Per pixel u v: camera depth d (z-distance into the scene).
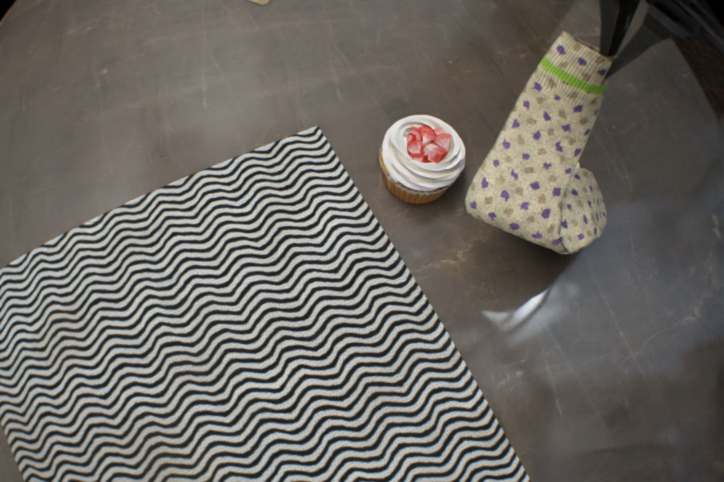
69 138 0.447
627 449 0.365
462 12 0.544
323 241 0.419
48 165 0.434
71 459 0.335
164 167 0.439
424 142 0.409
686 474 0.355
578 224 0.377
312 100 0.477
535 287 0.416
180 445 0.349
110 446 0.343
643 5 0.598
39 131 0.450
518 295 0.413
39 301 0.382
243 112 0.467
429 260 0.420
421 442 0.361
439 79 0.498
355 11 0.532
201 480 0.340
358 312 0.398
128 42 0.500
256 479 0.344
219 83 0.480
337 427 0.363
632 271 0.428
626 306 0.415
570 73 0.316
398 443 0.360
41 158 0.437
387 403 0.372
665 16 0.232
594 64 0.303
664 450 0.365
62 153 0.440
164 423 0.354
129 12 0.521
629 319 0.410
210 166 0.442
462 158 0.415
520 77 0.509
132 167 0.438
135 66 0.486
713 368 0.395
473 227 0.435
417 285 0.409
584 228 0.378
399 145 0.403
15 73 0.482
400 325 0.396
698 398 0.384
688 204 0.463
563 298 0.414
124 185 0.430
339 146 0.458
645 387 0.387
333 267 0.411
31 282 0.387
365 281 0.408
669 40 0.572
